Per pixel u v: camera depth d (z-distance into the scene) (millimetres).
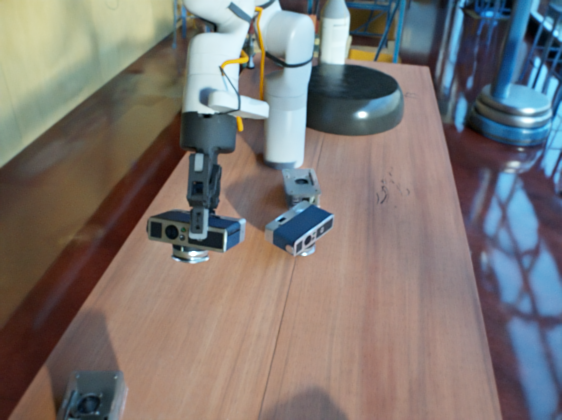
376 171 1127
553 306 2278
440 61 5190
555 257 2576
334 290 810
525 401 1854
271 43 968
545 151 3578
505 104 3560
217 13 656
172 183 1060
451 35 6066
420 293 809
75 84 3911
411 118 1372
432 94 1526
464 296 805
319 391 652
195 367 677
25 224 2672
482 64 5176
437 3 7580
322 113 1255
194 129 636
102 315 748
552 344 2089
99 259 2459
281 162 1108
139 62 4878
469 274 850
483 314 2230
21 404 615
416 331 742
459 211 1006
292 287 812
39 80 3442
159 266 844
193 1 634
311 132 1279
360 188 1066
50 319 2123
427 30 6207
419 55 5329
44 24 3404
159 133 3609
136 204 2861
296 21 939
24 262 2418
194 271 836
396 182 1091
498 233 2737
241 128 675
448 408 634
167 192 1031
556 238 2713
